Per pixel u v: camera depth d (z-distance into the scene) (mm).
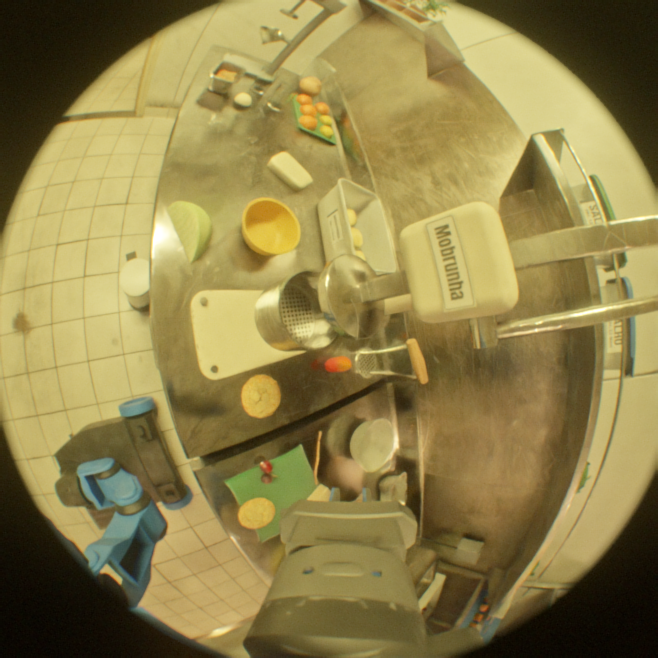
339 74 630
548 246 85
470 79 304
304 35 297
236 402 392
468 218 99
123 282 622
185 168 331
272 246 480
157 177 875
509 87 238
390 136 577
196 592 580
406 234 130
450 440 604
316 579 60
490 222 92
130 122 618
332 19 387
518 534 381
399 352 690
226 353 377
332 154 678
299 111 562
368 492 201
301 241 544
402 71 438
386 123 569
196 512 853
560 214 215
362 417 630
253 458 394
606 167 150
